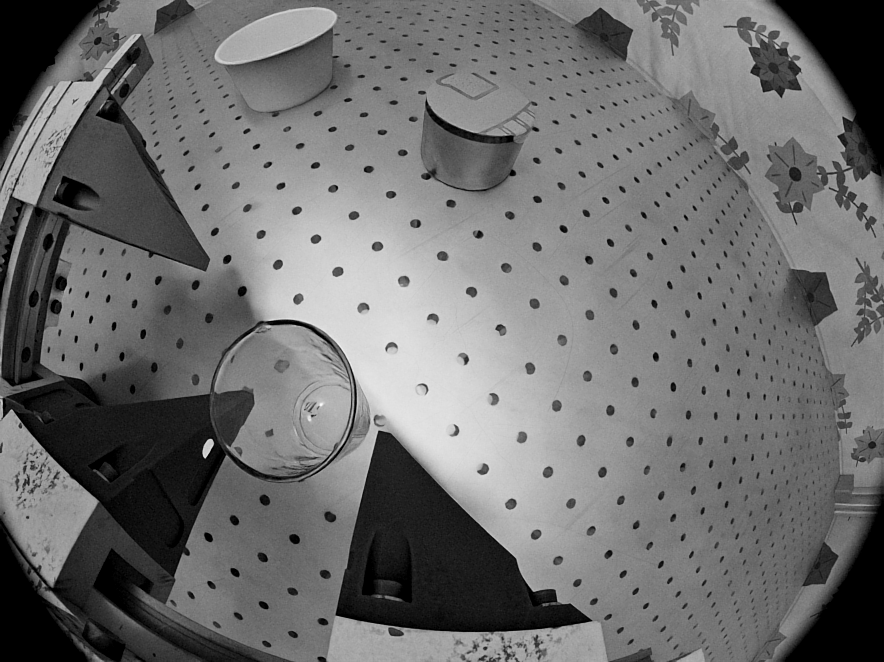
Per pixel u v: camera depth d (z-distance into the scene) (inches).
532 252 7.08
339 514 5.53
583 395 6.51
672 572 5.72
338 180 7.01
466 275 6.79
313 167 7.20
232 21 8.97
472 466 5.99
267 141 7.13
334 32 8.65
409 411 6.10
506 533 5.74
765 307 8.09
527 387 6.42
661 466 6.34
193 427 2.41
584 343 6.75
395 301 6.52
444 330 6.49
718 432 6.70
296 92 6.94
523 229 7.19
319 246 6.61
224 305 6.12
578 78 9.18
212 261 6.29
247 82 5.95
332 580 5.17
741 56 5.14
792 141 5.62
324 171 7.03
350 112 7.55
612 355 6.77
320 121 7.40
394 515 2.29
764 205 8.95
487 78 5.85
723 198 8.87
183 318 5.95
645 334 6.99
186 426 2.37
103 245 6.00
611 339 6.85
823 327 7.97
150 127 7.03
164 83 7.63
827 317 7.55
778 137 6.21
